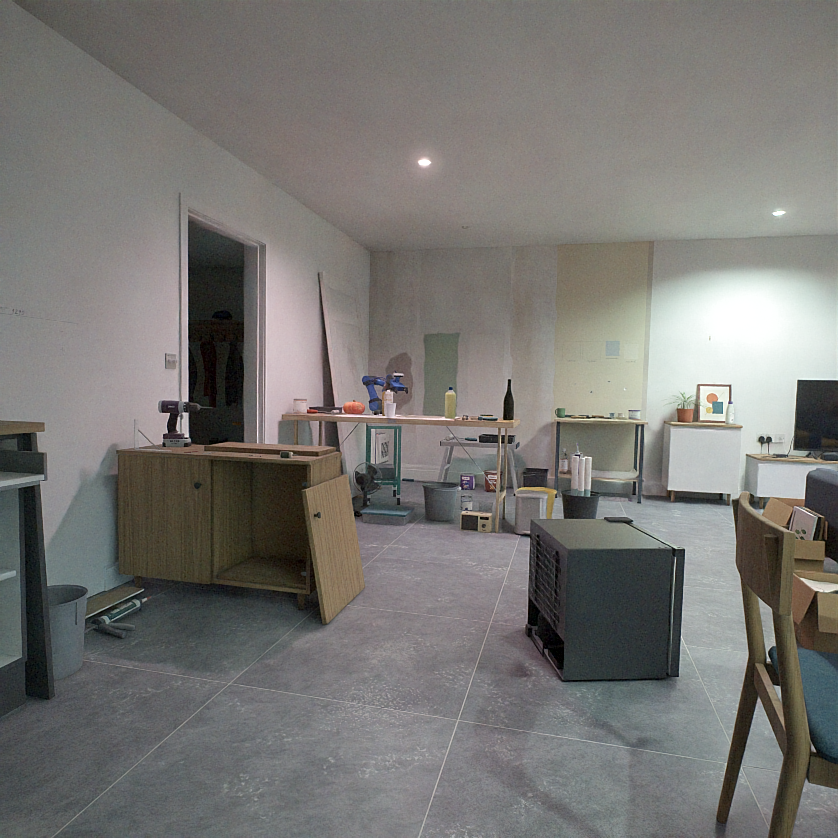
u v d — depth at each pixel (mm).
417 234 5751
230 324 6977
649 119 3217
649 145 3557
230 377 6947
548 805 1470
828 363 5501
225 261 6645
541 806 1466
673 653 2110
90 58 2705
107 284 2854
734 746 1398
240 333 6952
